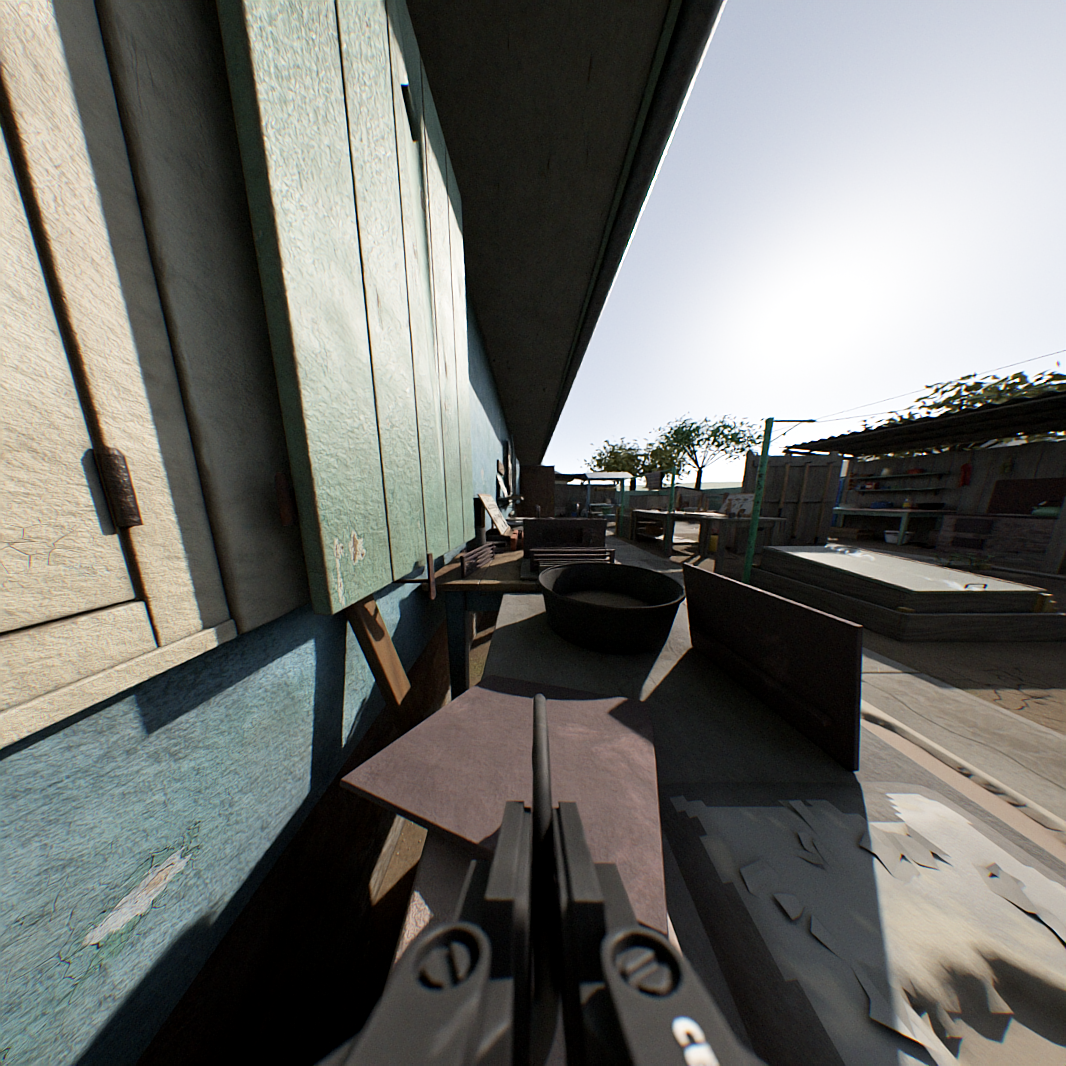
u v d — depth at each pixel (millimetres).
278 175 211
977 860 151
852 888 140
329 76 259
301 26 229
